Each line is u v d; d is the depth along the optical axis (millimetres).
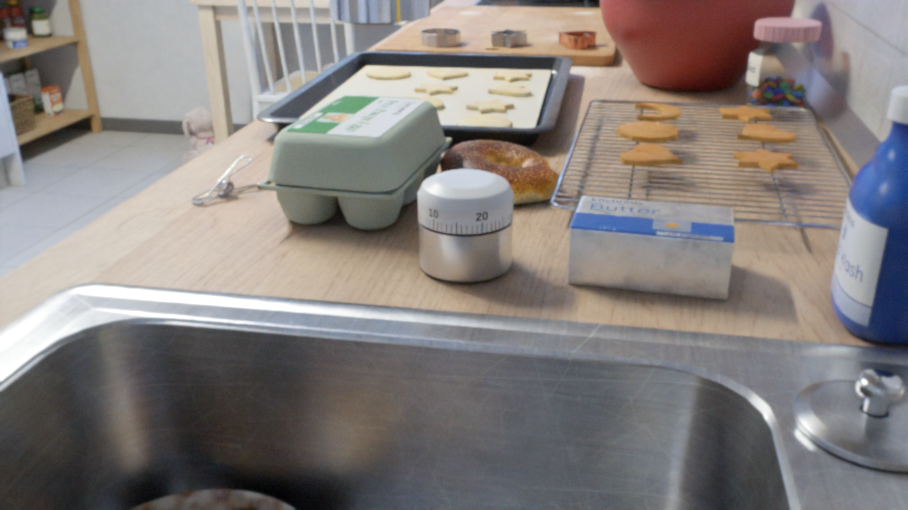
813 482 366
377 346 486
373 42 3891
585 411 474
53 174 3686
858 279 473
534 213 668
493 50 1216
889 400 386
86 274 570
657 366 458
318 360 496
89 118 4306
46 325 500
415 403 493
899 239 451
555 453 486
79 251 605
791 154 727
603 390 468
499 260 552
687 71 1010
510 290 543
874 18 804
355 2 206
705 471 462
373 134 619
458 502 510
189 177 755
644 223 539
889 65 747
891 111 460
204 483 542
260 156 811
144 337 511
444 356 480
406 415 497
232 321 503
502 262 555
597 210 561
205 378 515
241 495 522
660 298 531
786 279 555
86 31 4139
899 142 460
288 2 3212
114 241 622
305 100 962
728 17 951
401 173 625
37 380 469
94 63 4198
